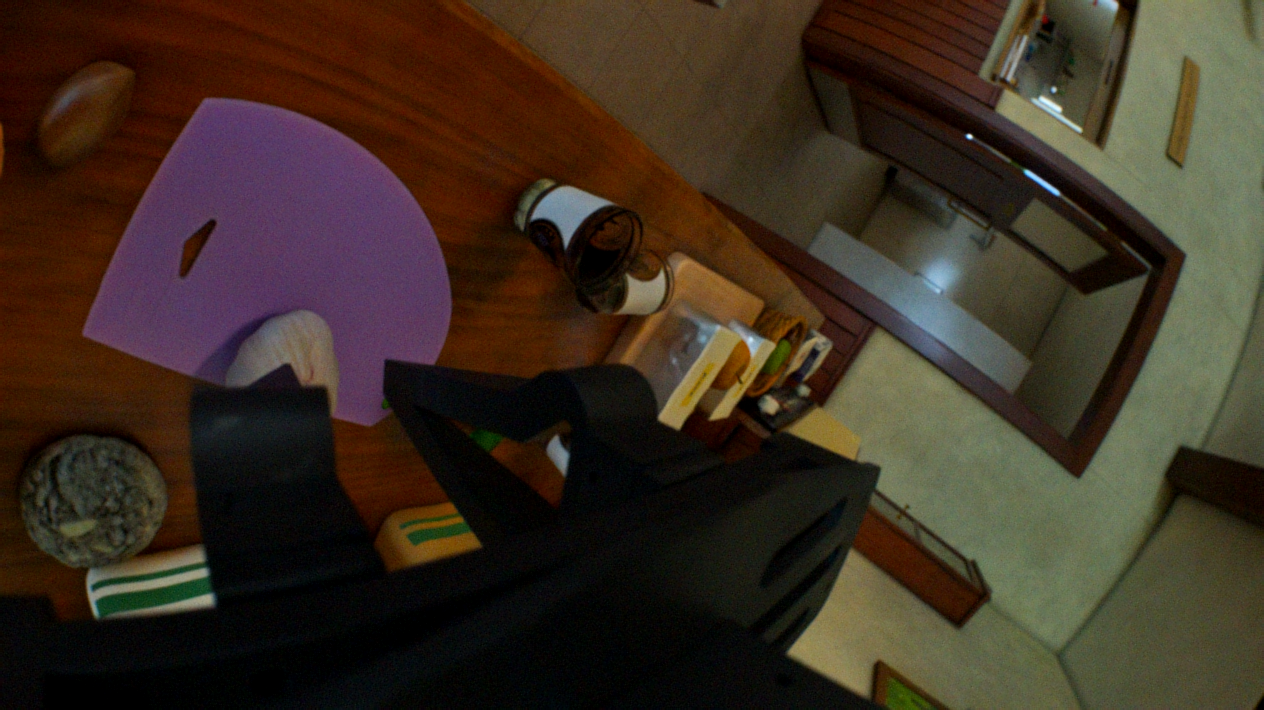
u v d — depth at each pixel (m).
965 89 1.796
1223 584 0.689
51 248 0.090
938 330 3.845
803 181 3.340
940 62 1.845
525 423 0.098
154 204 0.121
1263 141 0.925
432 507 0.381
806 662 0.794
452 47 0.187
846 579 1.223
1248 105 0.954
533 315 0.350
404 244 0.230
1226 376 1.147
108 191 0.103
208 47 0.109
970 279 5.354
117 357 0.132
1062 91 4.523
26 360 0.091
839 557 0.101
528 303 0.338
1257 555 0.577
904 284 3.998
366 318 0.236
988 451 1.734
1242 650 0.431
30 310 0.088
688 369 0.465
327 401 0.058
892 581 1.372
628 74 1.524
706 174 2.288
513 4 1.064
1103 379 1.590
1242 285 1.096
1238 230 1.098
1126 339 1.513
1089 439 1.502
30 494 0.097
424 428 0.121
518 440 0.099
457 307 0.288
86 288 0.109
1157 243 1.357
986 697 0.912
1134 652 0.964
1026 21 1.914
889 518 1.436
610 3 1.276
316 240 0.189
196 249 0.146
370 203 0.202
